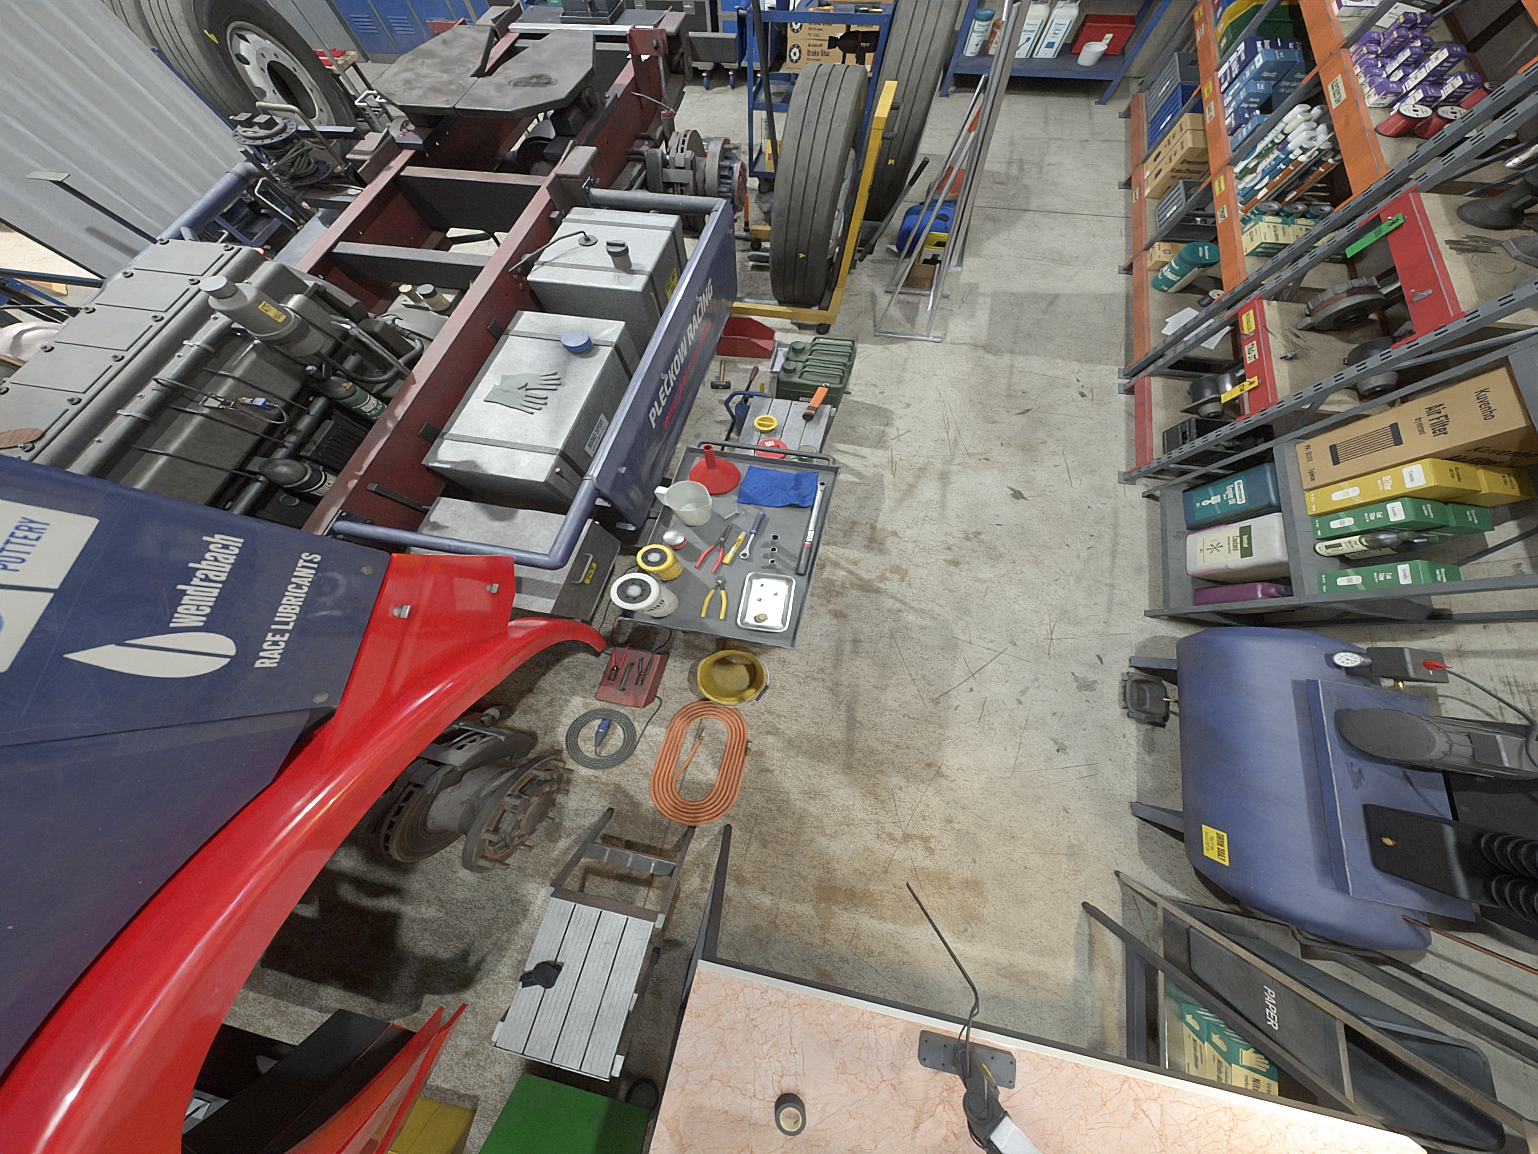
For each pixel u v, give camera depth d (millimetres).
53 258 1673
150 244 1574
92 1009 425
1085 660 1792
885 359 2388
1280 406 1484
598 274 1498
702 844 1616
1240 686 1348
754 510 1167
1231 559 1621
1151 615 1813
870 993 1447
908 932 1500
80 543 379
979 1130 692
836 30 2969
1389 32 1513
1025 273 2574
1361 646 1414
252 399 1000
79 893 413
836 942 1498
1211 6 2473
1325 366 1530
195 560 454
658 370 1304
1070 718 1718
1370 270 1686
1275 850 1171
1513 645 1131
